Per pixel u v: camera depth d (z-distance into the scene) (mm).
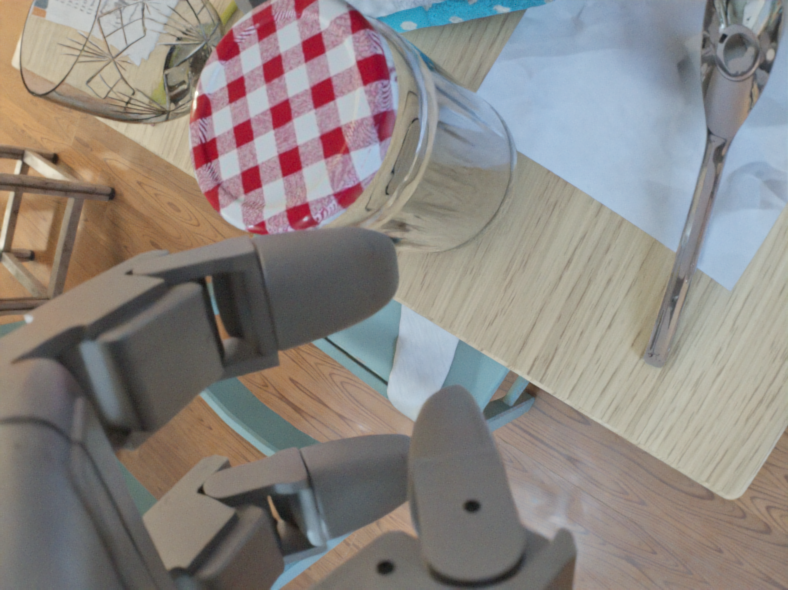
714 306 258
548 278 296
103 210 1652
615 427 281
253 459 1385
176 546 116
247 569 121
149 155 1547
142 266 115
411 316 670
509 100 303
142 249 1561
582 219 287
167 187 1510
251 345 127
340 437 1265
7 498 50
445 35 319
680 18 259
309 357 1298
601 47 279
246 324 125
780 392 243
